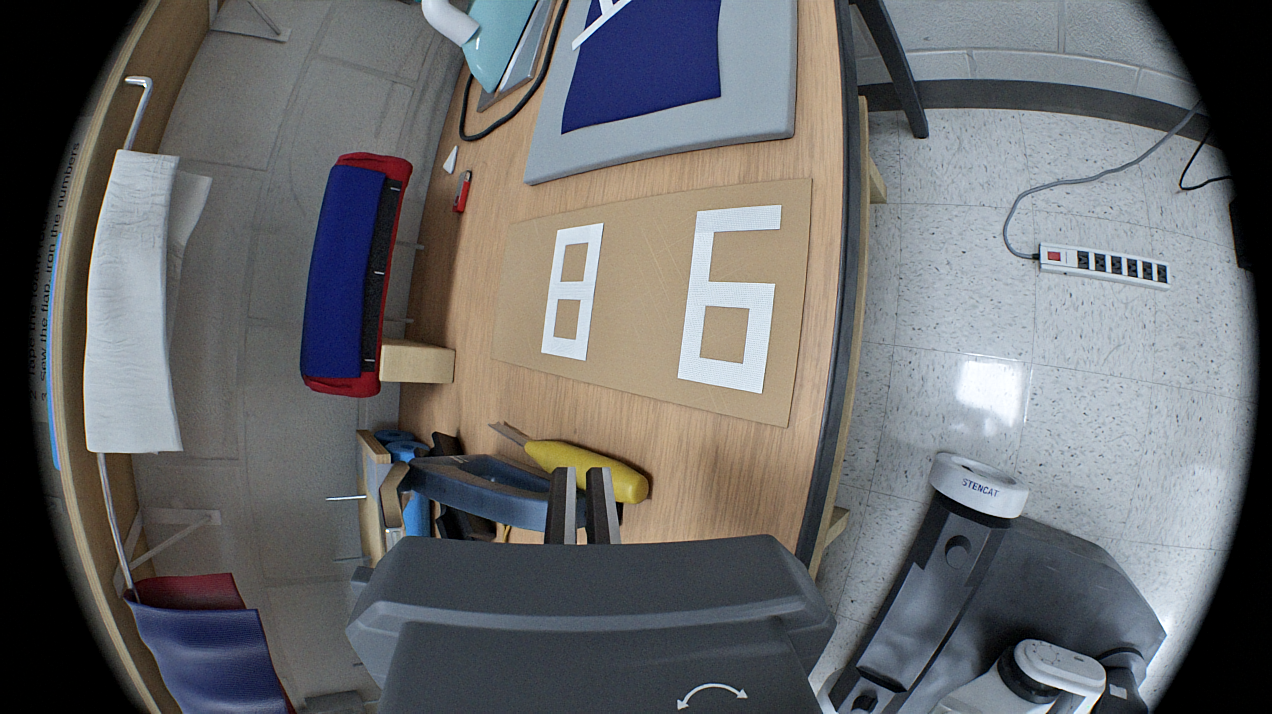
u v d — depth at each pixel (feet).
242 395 1.422
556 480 0.484
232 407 1.380
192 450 1.209
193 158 1.043
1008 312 2.146
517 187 1.342
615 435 0.978
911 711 1.786
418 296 1.898
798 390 0.704
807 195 0.698
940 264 2.472
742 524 0.755
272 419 1.543
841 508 2.832
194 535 1.177
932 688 1.742
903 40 1.877
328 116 1.524
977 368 2.287
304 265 1.599
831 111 0.667
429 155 1.980
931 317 2.517
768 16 0.705
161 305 0.663
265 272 1.453
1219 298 0.871
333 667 1.701
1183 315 1.156
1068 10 0.913
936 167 2.456
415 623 0.230
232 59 1.031
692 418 0.844
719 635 0.250
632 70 0.957
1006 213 2.127
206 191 0.780
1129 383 1.500
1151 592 1.079
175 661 0.568
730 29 0.768
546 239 1.193
